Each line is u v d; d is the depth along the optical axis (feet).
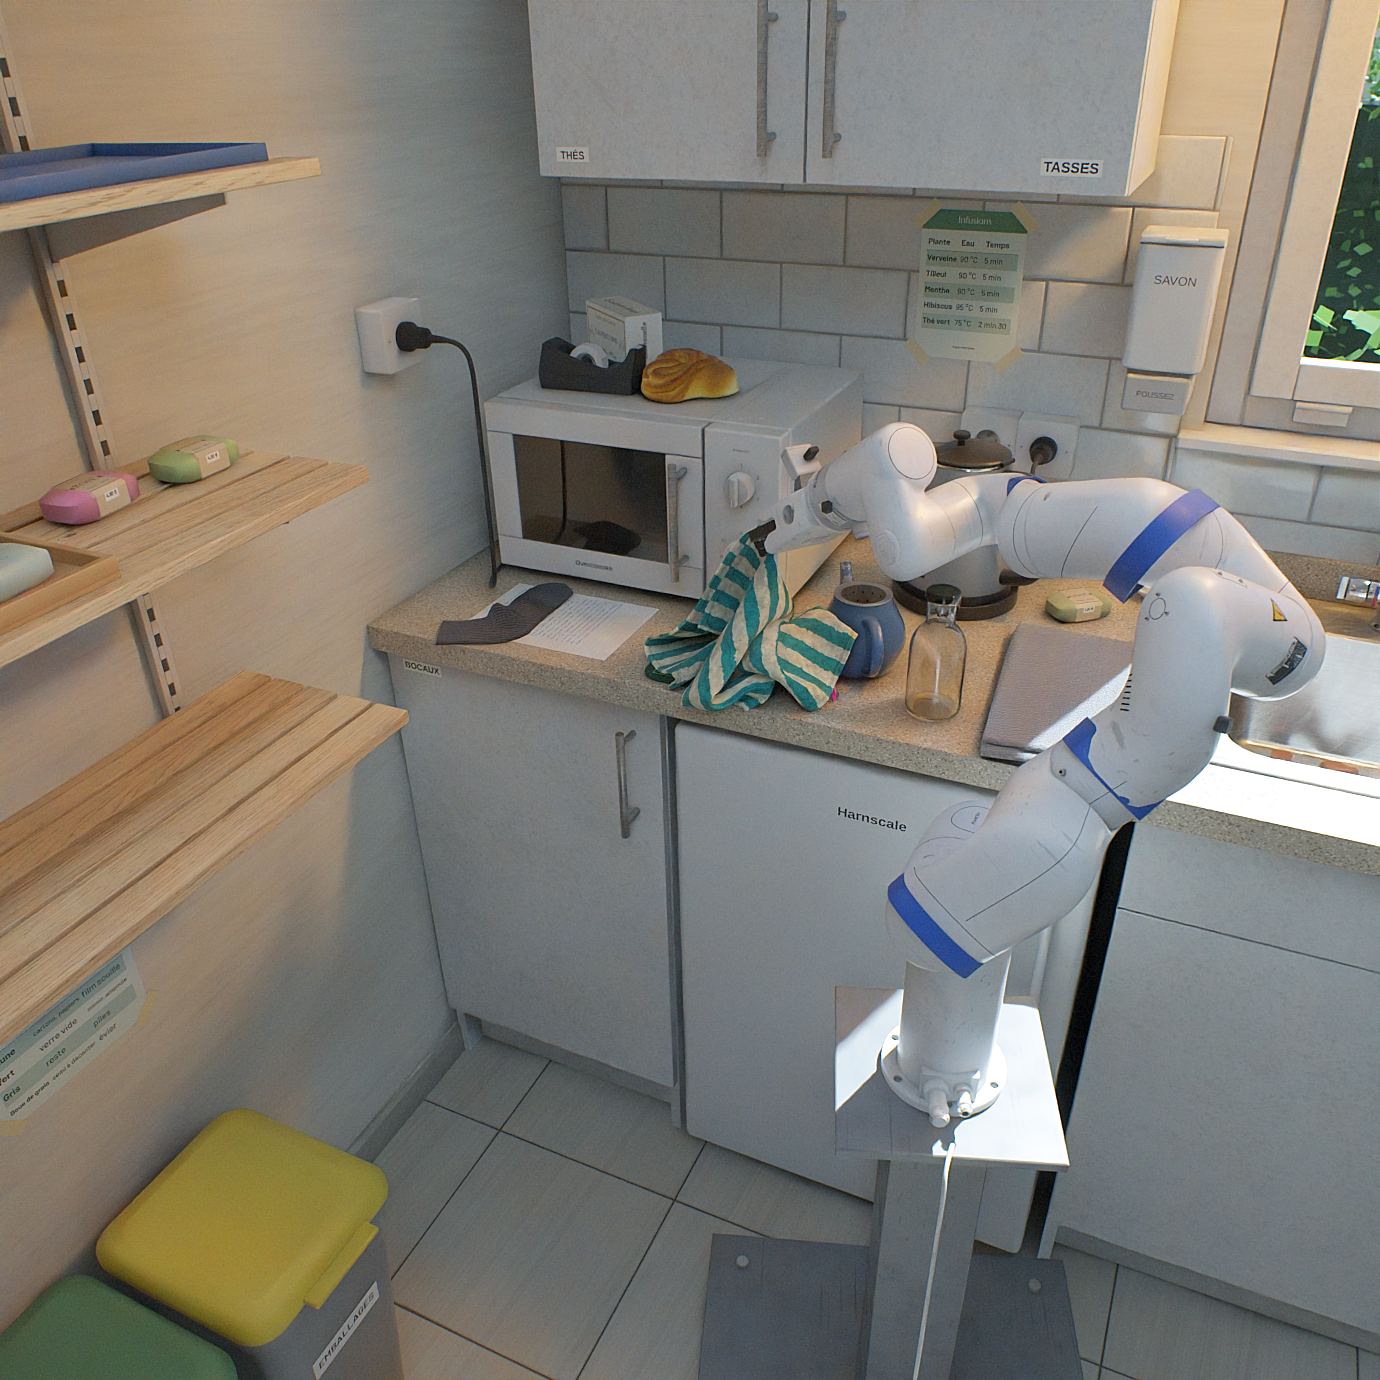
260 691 4.457
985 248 5.354
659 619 5.365
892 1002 4.107
